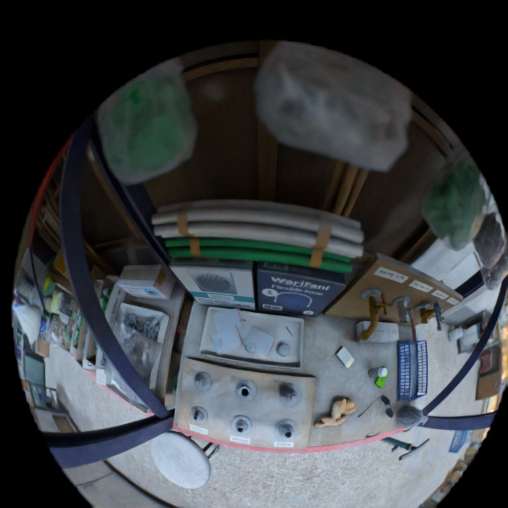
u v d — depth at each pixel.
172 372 0.817
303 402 0.477
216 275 0.398
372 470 0.621
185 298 0.813
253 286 0.453
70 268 0.108
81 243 0.122
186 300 0.828
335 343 0.568
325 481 0.639
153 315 0.588
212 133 0.274
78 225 0.102
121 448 0.171
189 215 0.250
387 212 0.422
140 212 0.247
